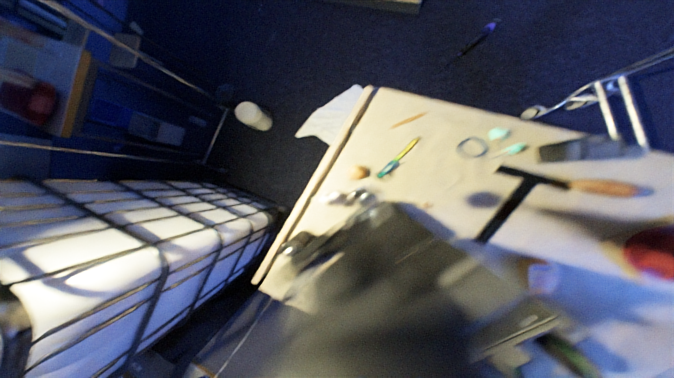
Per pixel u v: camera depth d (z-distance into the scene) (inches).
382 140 17.79
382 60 46.84
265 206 54.38
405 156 17.40
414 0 40.19
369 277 2.61
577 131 38.59
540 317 7.40
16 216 19.09
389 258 2.74
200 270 26.75
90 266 16.05
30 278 12.98
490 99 41.88
